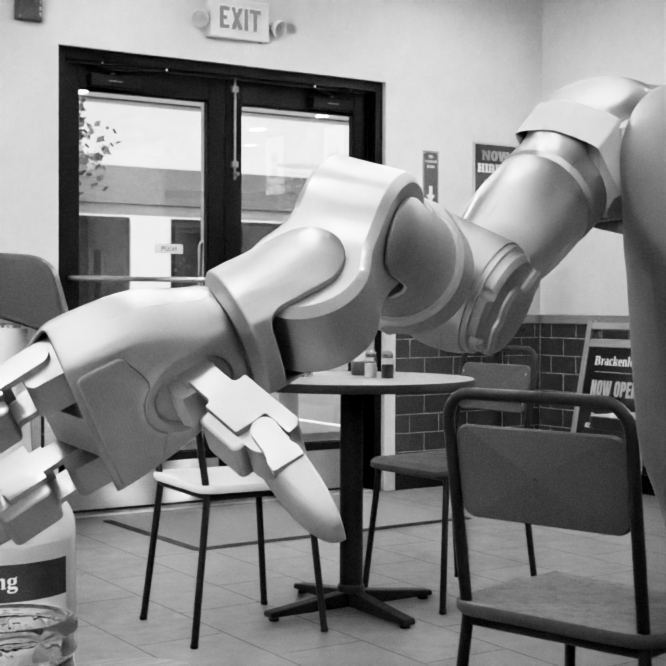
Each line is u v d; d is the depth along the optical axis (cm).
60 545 68.2
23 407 54.1
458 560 236.5
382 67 699.6
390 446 706.9
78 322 53.4
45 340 53.7
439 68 720.6
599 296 724.6
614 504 213.5
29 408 54.0
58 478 58.7
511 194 77.1
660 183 75.7
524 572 492.7
